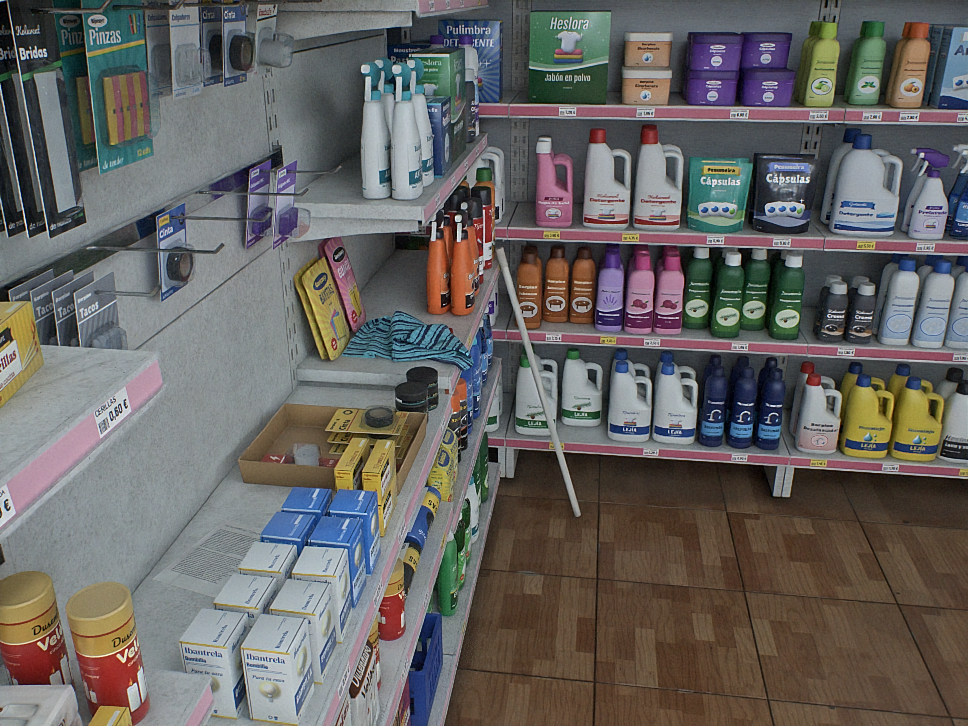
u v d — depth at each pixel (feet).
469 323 7.345
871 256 10.203
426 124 6.293
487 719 7.292
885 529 9.832
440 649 7.072
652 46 8.910
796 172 8.916
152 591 4.294
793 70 8.607
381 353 6.662
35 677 3.001
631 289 9.538
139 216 4.079
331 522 4.173
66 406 2.390
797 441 10.078
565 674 7.768
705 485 10.707
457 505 6.988
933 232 8.829
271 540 4.083
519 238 9.406
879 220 8.893
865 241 8.925
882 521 9.979
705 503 10.337
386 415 5.538
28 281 3.180
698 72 8.587
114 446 4.050
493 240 8.919
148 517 4.403
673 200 9.095
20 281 3.225
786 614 8.504
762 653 8.006
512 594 8.795
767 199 9.027
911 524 9.921
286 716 3.490
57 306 3.094
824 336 9.452
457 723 7.254
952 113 8.343
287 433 5.796
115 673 2.929
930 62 8.601
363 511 4.260
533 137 10.210
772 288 9.663
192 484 4.877
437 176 6.725
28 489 2.144
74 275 3.668
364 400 6.280
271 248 5.872
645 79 8.665
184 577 4.394
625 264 10.654
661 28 9.557
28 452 2.149
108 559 4.051
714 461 10.126
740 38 8.427
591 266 9.746
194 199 4.574
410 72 5.843
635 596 8.761
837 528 9.852
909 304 9.193
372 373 6.408
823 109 8.481
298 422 5.889
